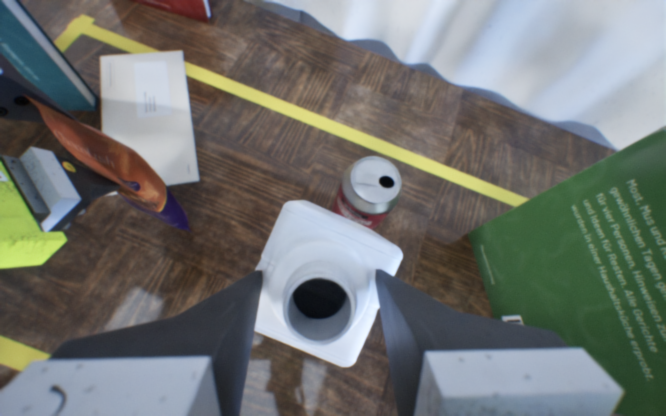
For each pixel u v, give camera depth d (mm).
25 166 176
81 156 247
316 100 494
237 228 405
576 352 72
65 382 63
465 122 522
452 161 491
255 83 489
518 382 65
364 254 134
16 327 334
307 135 469
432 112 520
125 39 483
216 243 395
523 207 343
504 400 63
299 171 447
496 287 400
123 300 357
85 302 351
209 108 462
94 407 58
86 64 458
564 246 299
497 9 427
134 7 508
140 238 384
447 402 62
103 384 62
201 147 438
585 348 289
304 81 504
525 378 65
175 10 508
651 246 229
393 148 483
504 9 425
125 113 437
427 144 495
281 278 127
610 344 266
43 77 373
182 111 451
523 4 417
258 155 446
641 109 495
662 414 234
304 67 514
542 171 509
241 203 418
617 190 248
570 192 287
